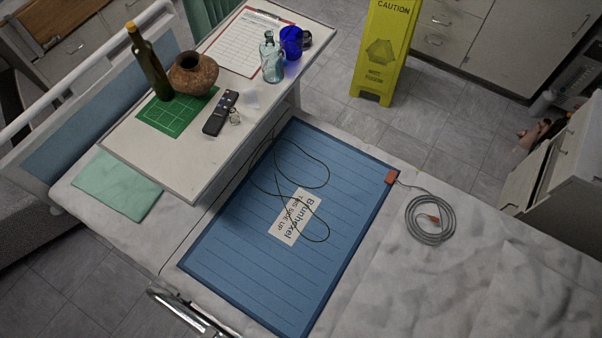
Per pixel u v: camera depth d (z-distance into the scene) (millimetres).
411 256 1246
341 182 1370
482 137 2250
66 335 1721
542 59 2028
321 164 1406
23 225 1629
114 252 1909
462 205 1333
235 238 1269
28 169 1276
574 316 1023
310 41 1300
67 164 1416
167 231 1283
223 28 1366
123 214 1284
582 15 1743
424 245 1264
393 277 1212
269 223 1295
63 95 2368
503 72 2228
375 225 1298
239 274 1212
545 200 1390
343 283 1202
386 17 1901
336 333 1138
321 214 1311
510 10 1916
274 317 1151
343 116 2318
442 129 2276
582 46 1952
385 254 1249
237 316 1155
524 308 1026
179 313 933
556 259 1241
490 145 2224
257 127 1162
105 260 1890
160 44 1541
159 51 1555
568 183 1266
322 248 1254
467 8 2038
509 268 1116
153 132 1150
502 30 2026
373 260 1247
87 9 2150
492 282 1129
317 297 1179
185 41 1667
